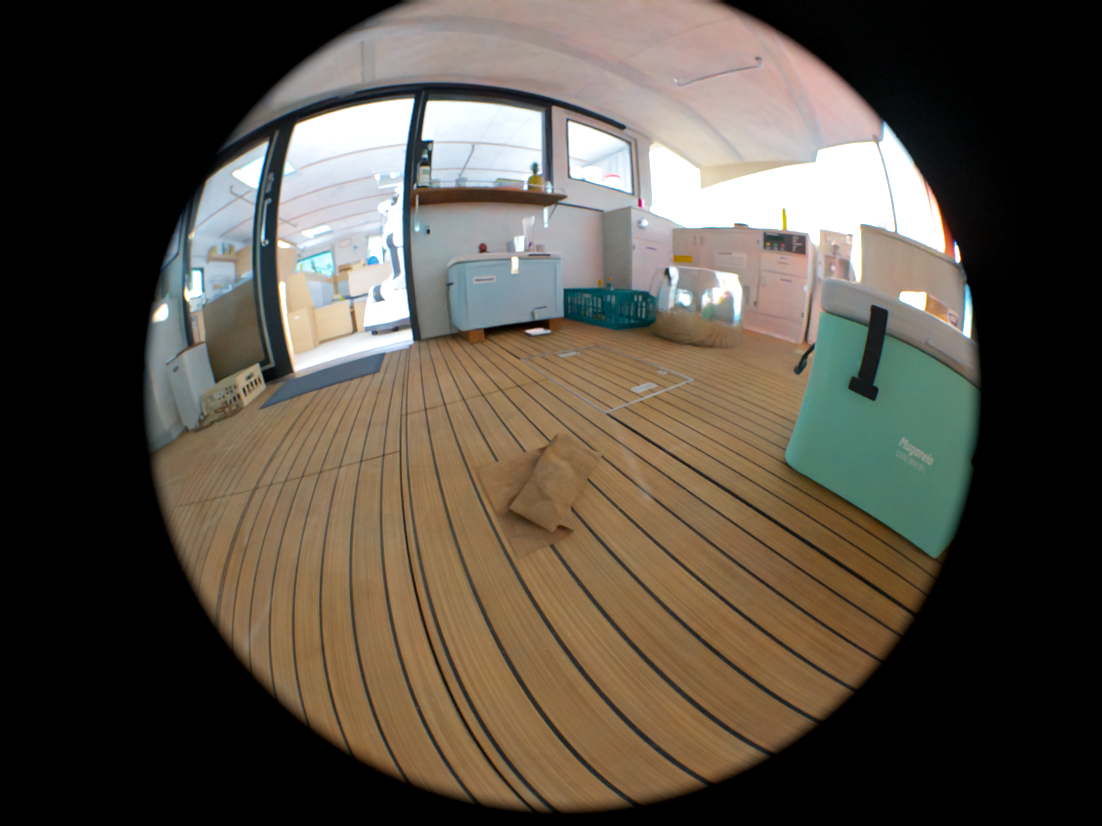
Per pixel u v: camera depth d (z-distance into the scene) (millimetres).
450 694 105
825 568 160
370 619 154
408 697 85
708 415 567
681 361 957
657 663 138
